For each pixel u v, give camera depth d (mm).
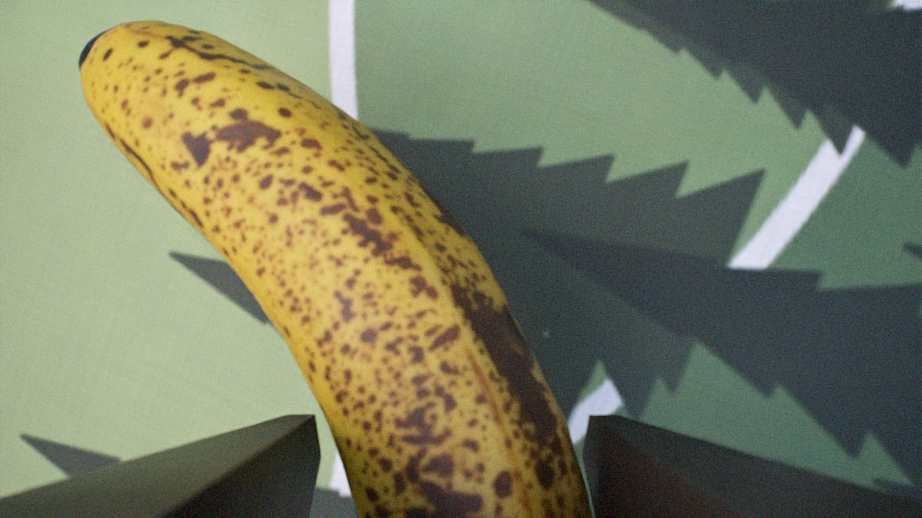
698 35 184
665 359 185
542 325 191
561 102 191
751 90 182
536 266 191
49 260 220
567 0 191
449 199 196
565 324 190
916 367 174
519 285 192
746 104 182
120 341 215
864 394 176
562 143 190
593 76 189
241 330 207
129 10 215
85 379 217
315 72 204
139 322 214
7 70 223
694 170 184
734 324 182
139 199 214
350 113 202
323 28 203
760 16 181
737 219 182
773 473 72
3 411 222
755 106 181
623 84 188
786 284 179
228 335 208
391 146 199
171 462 78
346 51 202
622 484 95
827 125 178
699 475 71
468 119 195
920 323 174
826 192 178
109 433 215
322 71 203
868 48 176
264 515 86
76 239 218
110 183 216
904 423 174
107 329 216
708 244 183
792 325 179
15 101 222
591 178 189
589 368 188
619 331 187
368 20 201
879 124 176
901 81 175
